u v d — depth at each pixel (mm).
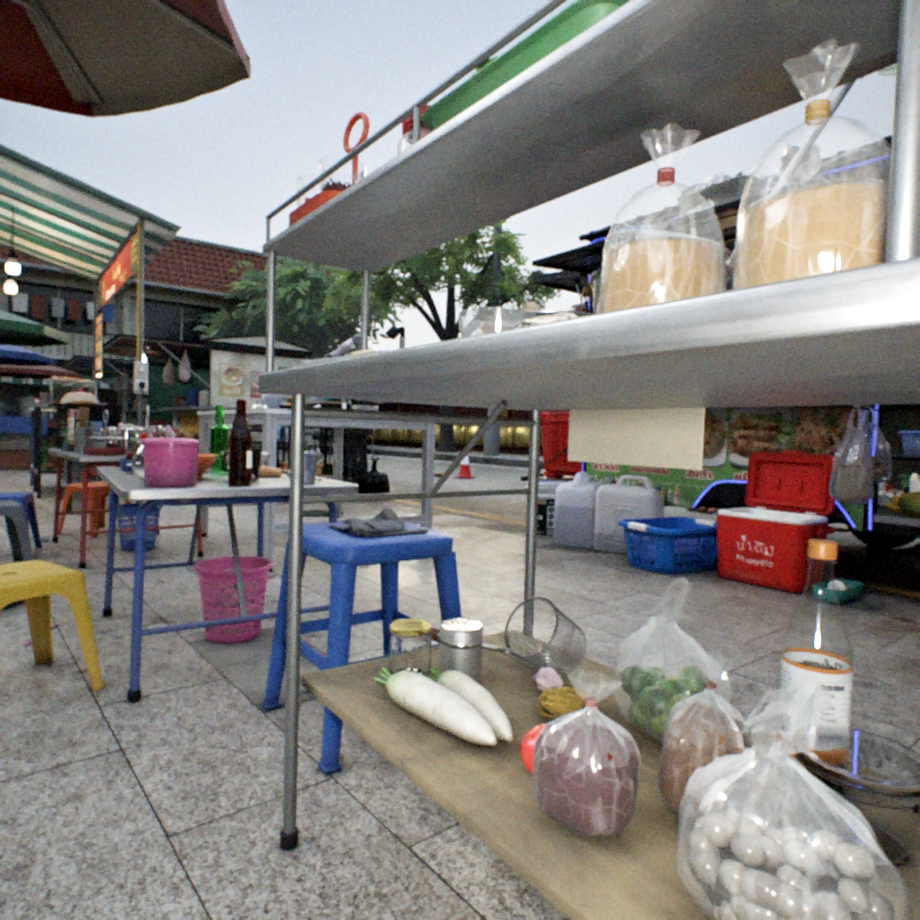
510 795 702
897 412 4174
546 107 530
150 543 3480
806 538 2809
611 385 651
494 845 627
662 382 600
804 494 3063
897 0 392
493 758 781
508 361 512
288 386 899
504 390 771
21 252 6438
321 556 1310
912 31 293
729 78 481
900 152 296
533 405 1125
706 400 845
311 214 838
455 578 1426
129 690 1524
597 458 1214
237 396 10475
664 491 3765
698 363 445
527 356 493
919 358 388
